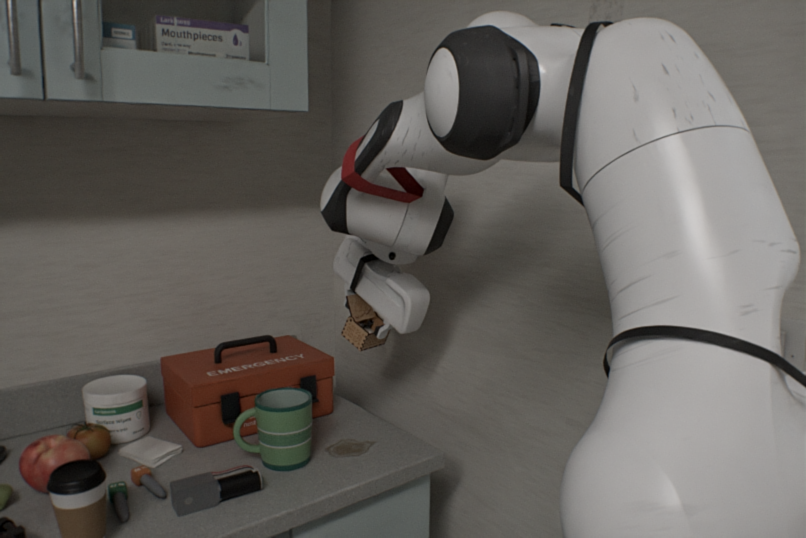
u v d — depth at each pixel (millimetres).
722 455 258
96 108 886
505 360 1032
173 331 1203
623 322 339
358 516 938
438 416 1187
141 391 1035
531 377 990
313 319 1409
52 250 1043
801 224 653
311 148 1343
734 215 313
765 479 254
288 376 1086
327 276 1417
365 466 955
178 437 1046
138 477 872
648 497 253
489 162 641
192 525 785
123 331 1141
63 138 1028
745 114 686
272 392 984
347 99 1308
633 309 331
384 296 983
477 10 991
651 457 261
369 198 806
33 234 1020
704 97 339
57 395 1064
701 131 330
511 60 416
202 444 1004
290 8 966
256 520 801
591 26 384
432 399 1195
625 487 261
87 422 1018
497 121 428
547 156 479
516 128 421
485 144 447
